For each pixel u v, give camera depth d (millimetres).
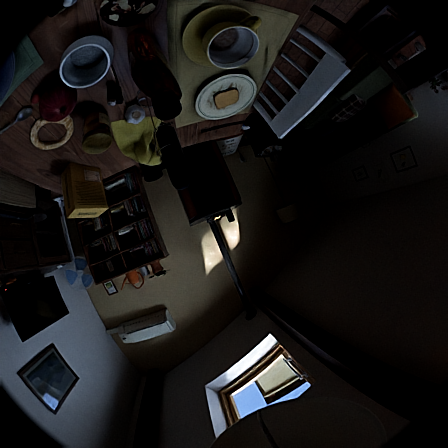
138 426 610
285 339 1205
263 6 99
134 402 1064
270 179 2387
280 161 2340
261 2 90
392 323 537
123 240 1806
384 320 610
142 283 1711
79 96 169
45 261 796
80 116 217
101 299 1720
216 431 590
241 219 2233
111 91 197
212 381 1232
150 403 1019
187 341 1919
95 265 1609
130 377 1418
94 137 227
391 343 441
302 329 1006
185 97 334
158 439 532
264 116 533
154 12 81
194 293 2015
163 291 1933
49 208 1123
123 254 1652
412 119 637
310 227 2474
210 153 1398
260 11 113
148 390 1257
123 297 1803
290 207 2017
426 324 289
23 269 521
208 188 1651
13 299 397
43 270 845
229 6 94
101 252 1770
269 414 207
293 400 212
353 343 686
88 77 132
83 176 367
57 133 206
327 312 1110
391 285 744
